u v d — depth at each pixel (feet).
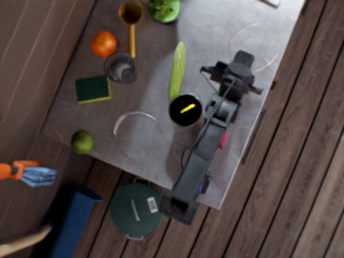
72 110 5.862
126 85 5.825
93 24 5.894
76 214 7.138
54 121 5.873
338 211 8.430
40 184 5.203
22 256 7.019
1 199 5.523
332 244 8.409
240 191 8.583
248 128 5.689
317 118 8.539
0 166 4.493
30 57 4.861
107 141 5.810
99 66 5.862
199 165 4.329
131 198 7.847
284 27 5.713
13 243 5.571
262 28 5.732
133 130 5.792
